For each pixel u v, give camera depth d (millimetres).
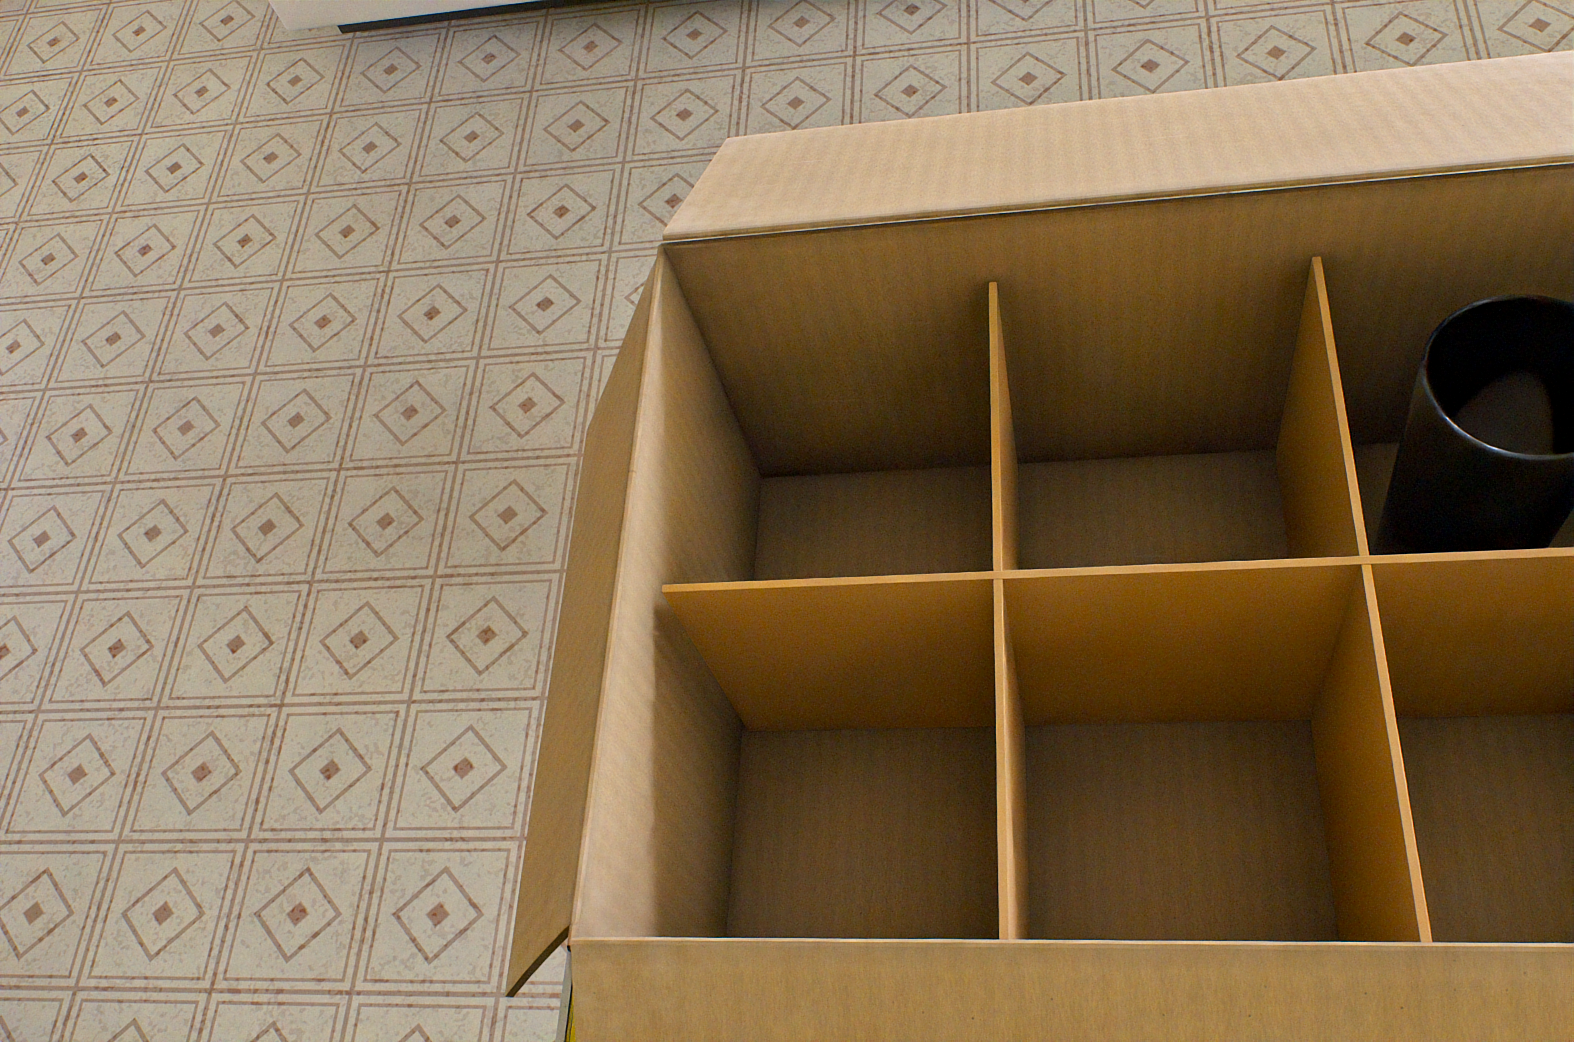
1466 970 351
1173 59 1775
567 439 1659
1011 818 449
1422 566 443
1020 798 515
